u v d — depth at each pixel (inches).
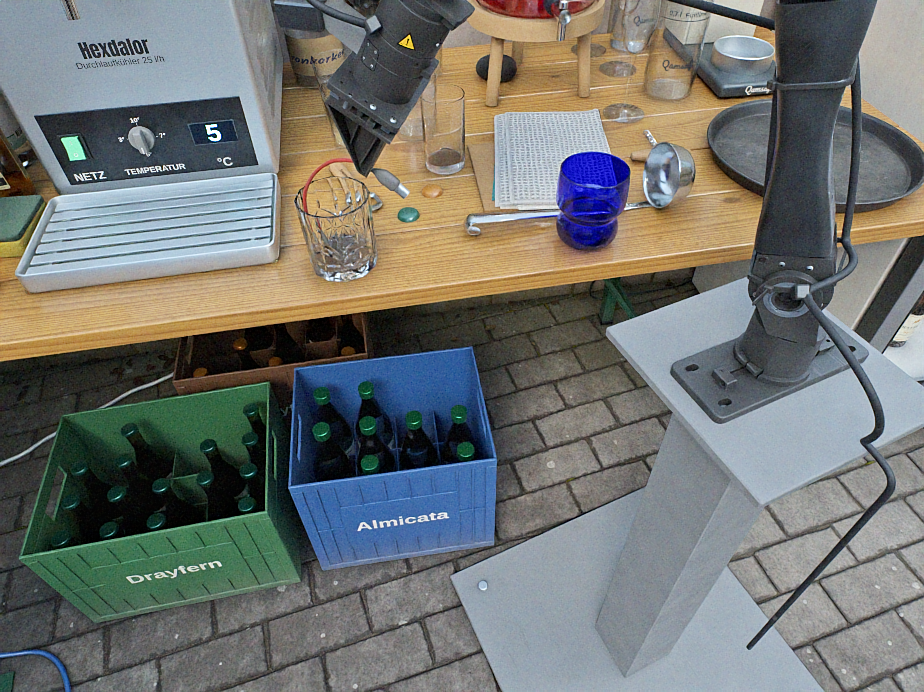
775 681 44.94
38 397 64.65
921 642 47.21
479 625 47.92
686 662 45.90
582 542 52.39
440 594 50.08
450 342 69.11
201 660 46.96
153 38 29.58
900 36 41.07
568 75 45.40
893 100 42.31
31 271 29.61
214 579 47.70
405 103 23.38
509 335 69.72
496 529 53.89
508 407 62.84
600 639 47.09
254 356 62.47
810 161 17.97
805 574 50.75
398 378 52.04
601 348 68.18
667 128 39.86
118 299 29.51
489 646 46.87
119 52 29.73
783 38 16.27
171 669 46.56
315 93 44.03
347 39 22.10
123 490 45.17
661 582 34.95
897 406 23.29
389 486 44.05
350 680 45.86
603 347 68.27
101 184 34.14
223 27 29.79
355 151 25.92
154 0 28.49
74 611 49.59
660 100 42.51
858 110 18.87
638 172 36.38
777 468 21.55
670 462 30.03
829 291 20.49
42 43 28.89
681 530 31.11
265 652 47.32
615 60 47.05
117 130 32.19
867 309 47.78
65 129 31.69
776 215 19.46
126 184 34.40
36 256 30.39
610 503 54.82
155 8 28.72
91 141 32.35
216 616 49.16
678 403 23.54
